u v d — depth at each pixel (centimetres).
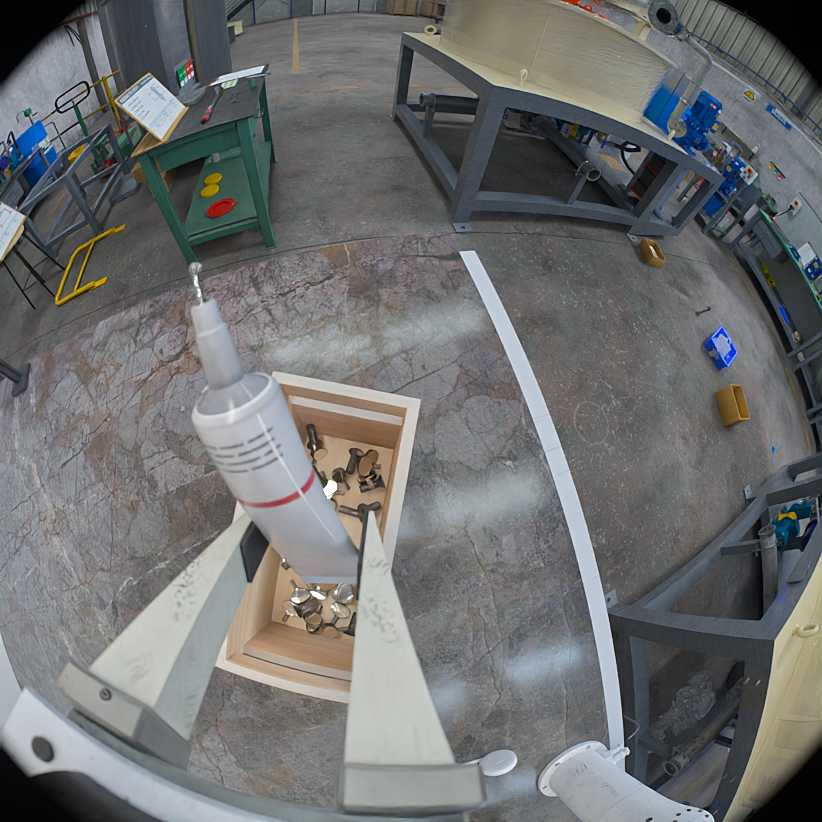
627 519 134.2
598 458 141.8
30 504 30.8
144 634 5.9
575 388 151.5
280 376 27.6
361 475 39.0
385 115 222.5
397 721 5.6
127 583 31.7
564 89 101.7
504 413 45.5
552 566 39.7
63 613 26.7
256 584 27.7
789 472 137.4
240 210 141.0
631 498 137.6
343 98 233.9
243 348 44.2
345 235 165.2
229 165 154.9
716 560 112.3
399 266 51.4
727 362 173.1
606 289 177.2
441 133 217.6
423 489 41.2
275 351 44.6
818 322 175.5
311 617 33.1
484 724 31.7
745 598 124.5
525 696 33.4
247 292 47.1
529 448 44.4
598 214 180.5
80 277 140.0
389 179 186.0
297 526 10.8
